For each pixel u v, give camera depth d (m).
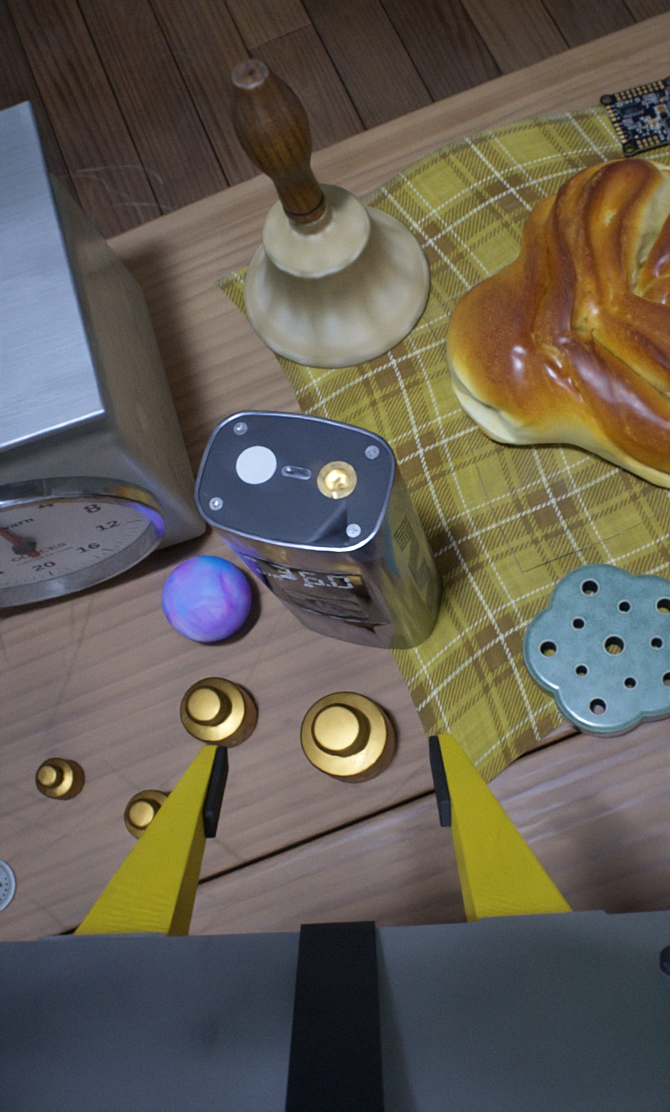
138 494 0.478
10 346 0.421
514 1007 0.149
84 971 0.161
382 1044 0.144
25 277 0.427
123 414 0.457
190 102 1.509
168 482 0.499
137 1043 0.146
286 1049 0.144
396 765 0.520
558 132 0.583
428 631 0.522
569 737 0.522
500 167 0.584
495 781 0.512
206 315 0.588
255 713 0.530
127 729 0.541
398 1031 0.146
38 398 0.414
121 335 0.501
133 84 1.530
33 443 0.443
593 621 0.504
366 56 1.489
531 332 0.515
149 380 0.529
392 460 0.392
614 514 0.532
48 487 0.452
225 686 0.517
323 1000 0.147
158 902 0.200
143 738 0.539
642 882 0.492
